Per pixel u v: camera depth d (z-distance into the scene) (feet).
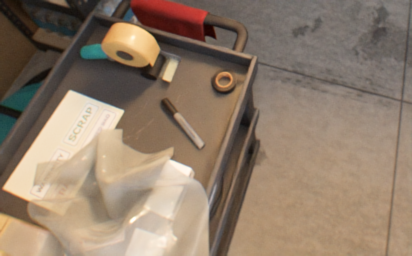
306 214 4.672
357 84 5.735
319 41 6.142
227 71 2.843
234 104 2.759
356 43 6.155
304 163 5.030
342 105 5.530
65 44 5.513
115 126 2.619
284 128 5.292
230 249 4.412
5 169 2.406
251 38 6.112
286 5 6.526
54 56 5.743
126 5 3.102
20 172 2.402
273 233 4.532
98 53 2.753
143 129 2.618
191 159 2.520
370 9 6.566
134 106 2.710
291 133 5.256
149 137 2.589
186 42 2.887
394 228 4.623
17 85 5.440
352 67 5.899
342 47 6.098
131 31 2.498
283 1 6.572
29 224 2.118
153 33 2.919
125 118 2.656
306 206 4.725
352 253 4.448
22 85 5.445
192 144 2.578
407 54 6.081
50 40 5.538
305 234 4.543
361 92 5.663
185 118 2.680
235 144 3.649
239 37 2.966
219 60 2.960
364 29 6.320
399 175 4.994
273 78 5.726
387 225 4.639
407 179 4.969
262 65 5.843
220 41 6.051
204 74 2.885
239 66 2.939
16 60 5.420
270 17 6.366
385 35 6.271
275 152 5.095
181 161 2.509
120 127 2.617
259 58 5.910
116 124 2.627
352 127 5.346
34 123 2.583
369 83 5.754
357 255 4.438
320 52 6.026
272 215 4.647
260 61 5.881
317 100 5.556
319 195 4.807
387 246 4.506
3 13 4.955
